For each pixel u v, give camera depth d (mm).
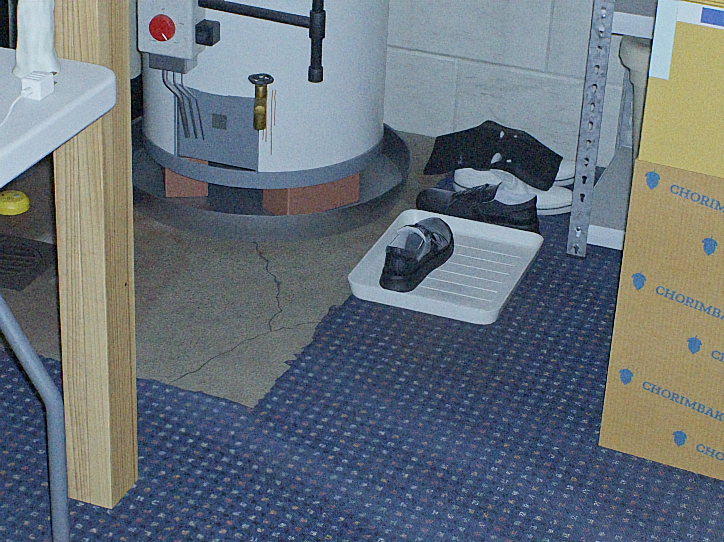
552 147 3805
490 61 3769
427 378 2931
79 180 2313
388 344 3030
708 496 2650
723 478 2689
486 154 3595
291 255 3335
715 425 2657
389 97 3896
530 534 2540
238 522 2533
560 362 3001
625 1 3191
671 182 2522
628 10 3144
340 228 3422
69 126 2034
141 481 2617
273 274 3260
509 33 3725
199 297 3164
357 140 3446
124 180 2364
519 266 3317
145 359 2953
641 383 2684
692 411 2664
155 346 2995
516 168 3562
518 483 2658
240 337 3037
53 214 3451
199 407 2815
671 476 2695
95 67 2145
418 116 3890
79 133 2280
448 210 3463
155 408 2806
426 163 3766
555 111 3765
